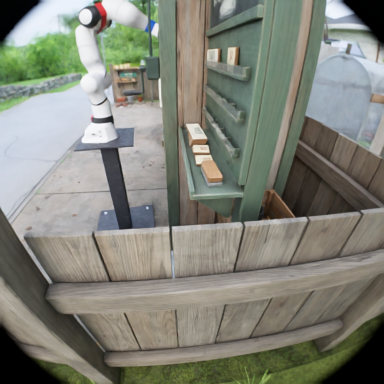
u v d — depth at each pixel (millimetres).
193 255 448
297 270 500
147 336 679
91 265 435
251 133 450
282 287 498
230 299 498
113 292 447
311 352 969
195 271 482
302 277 485
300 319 759
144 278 478
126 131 1395
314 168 1108
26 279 373
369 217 454
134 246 414
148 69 829
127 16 883
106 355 729
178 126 976
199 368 936
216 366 943
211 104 804
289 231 442
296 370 894
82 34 943
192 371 923
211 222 1349
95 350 660
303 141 1253
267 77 388
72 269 437
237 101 502
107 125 1214
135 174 2462
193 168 649
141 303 466
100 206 1949
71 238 385
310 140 1185
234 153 507
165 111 924
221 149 682
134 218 1801
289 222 427
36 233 381
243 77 412
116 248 412
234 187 562
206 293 468
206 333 711
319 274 489
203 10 729
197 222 1337
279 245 465
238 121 463
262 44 354
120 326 617
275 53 365
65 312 467
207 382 880
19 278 352
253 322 706
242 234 437
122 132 1378
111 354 734
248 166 497
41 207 1909
